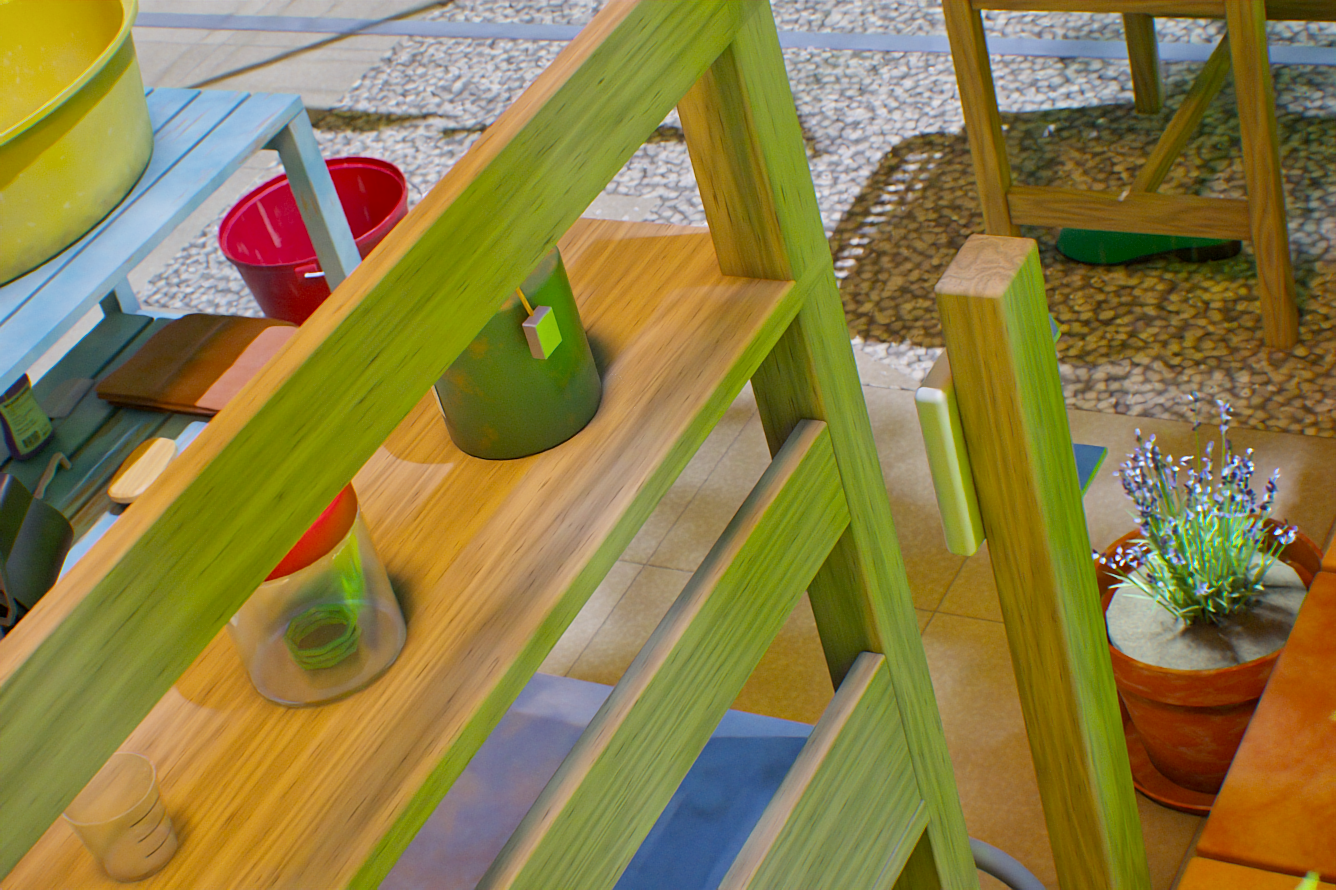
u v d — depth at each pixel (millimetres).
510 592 1107
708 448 3247
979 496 1524
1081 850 1692
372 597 1129
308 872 993
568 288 1173
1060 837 1694
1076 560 1566
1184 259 3312
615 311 1273
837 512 1328
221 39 4694
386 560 1149
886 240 3545
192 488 877
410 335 979
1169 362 3148
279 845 1010
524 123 1032
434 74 4344
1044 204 3157
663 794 1198
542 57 4292
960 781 2648
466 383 1164
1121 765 1686
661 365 1222
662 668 1183
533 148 1039
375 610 1121
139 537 857
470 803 1567
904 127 3789
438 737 1039
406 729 1049
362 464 961
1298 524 2842
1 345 2783
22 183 2840
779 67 1216
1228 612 2475
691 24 1139
